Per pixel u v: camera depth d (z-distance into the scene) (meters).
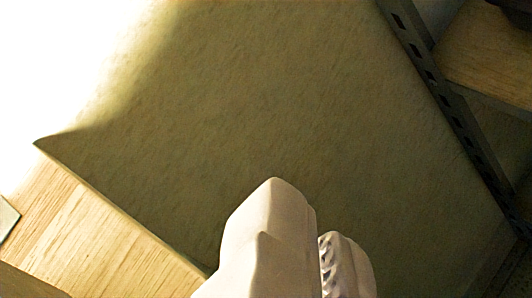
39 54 0.457
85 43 0.477
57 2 0.452
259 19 0.580
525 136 1.042
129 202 0.558
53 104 0.478
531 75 0.684
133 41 0.503
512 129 1.001
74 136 0.499
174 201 0.592
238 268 0.112
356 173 0.767
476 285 1.107
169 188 0.583
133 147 0.540
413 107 0.796
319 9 0.626
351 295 0.127
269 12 0.585
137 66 0.514
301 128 0.672
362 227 0.820
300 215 0.137
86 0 0.465
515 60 0.699
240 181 0.641
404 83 0.765
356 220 0.805
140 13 0.498
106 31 0.485
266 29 0.590
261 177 0.659
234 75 0.585
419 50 0.699
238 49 0.577
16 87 0.455
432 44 0.751
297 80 0.642
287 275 0.109
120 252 0.394
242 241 0.132
